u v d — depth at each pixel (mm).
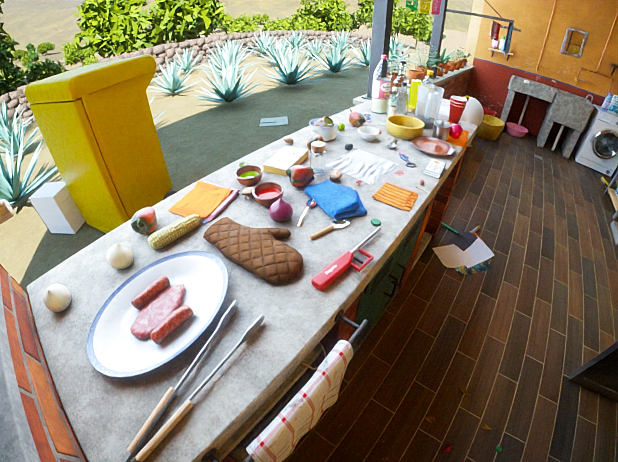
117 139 1615
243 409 437
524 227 2145
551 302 1549
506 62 3645
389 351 1400
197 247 745
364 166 1073
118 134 1611
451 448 995
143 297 578
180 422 409
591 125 2918
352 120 1372
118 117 1572
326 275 646
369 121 1450
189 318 574
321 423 1128
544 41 3086
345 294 631
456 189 2581
